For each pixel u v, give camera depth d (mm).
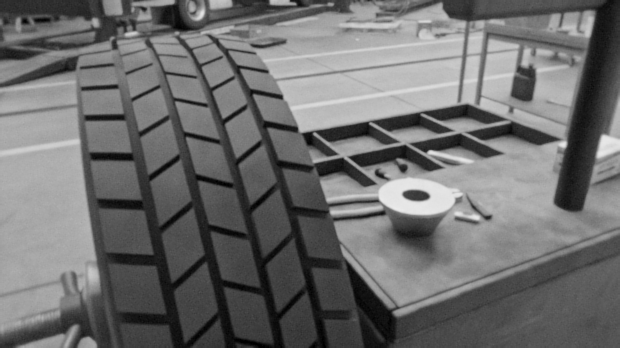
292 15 10132
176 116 437
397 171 901
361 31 8463
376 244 613
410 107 4134
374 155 928
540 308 626
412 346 536
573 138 644
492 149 927
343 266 417
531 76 3427
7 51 6697
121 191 370
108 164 380
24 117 4123
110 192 369
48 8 6125
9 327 604
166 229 376
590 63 599
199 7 7774
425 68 5557
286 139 434
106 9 5256
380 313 520
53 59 5710
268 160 415
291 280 383
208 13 7852
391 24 8354
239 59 505
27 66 5555
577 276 636
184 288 354
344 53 6544
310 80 5134
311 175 424
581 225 644
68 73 5757
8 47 6645
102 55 493
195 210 389
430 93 4541
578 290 652
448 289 530
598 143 635
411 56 6243
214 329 356
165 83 471
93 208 373
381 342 527
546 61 5774
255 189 399
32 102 4571
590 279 655
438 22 9347
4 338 597
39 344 1645
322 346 398
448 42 7190
